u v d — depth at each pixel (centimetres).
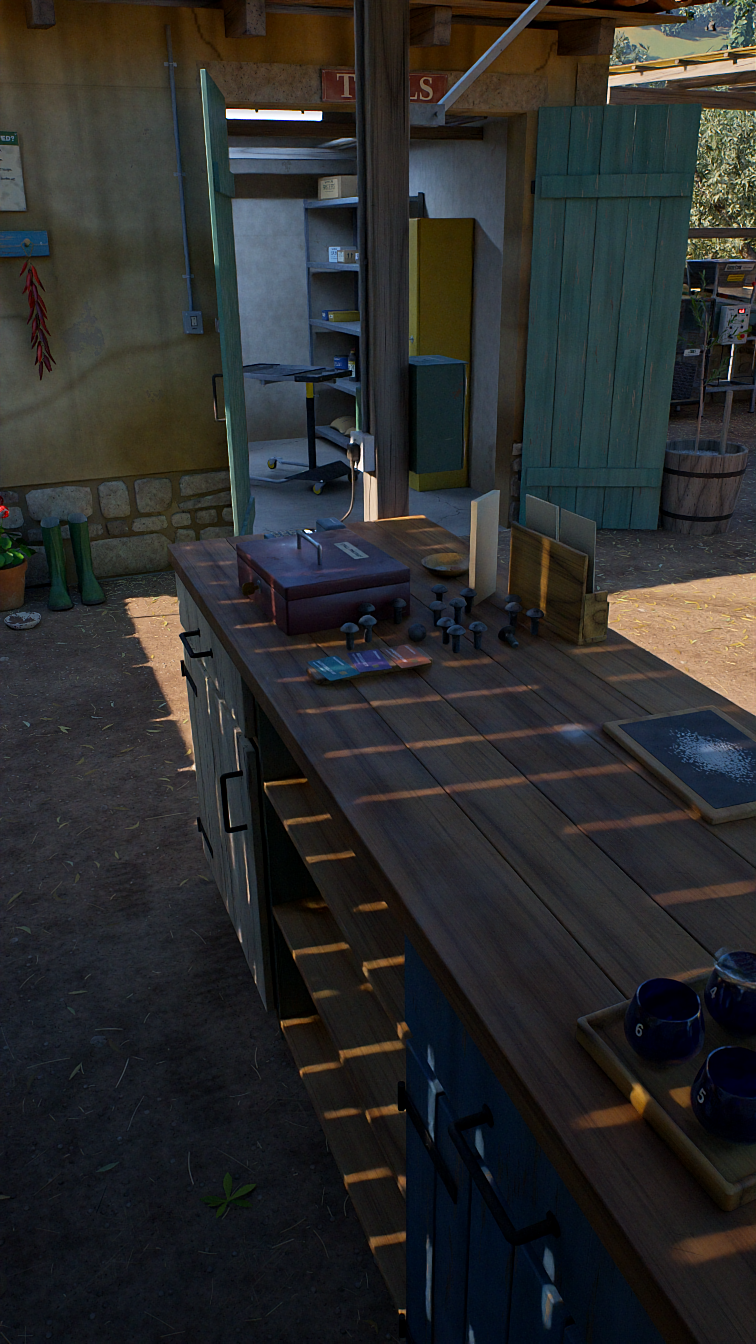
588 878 105.9
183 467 481.1
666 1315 64.4
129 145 419.2
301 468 716.7
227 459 487.3
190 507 490.2
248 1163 180.2
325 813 167.1
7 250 415.5
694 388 891.8
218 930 240.8
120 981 225.0
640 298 501.0
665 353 511.0
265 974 198.1
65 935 240.2
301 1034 197.0
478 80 459.9
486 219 578.3
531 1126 80.4
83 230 425.4
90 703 359.8
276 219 751.4
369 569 175.5
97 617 441.2
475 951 95.4
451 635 170.4
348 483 671.5
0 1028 212.0
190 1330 152.3
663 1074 80.4
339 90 438.2
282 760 177.2
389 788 123.7
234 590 193.6
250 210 742.3
